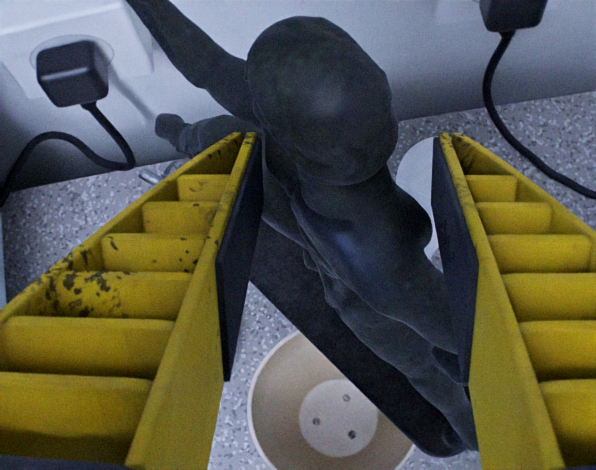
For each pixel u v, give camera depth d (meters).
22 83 0.519
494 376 0.103
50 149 0.682
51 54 0.480
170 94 0.631
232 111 0.181
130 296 0.114
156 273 0.114
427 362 0.229
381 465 0.509
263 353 0.574
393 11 0.570
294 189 0.171
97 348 0.102
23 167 0.704
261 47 0.134
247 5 0.536
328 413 0.555
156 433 0.082
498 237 0.123
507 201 0.148
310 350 0.532
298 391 0.552
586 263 0.123
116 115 0.648
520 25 0.500
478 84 0.696
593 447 0.089
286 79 0.131
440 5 0.514
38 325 0.101
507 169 0.150
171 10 0.175
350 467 0.529
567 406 0.087
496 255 0.123
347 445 0.548
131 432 0.091
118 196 0.613
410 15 0.578
